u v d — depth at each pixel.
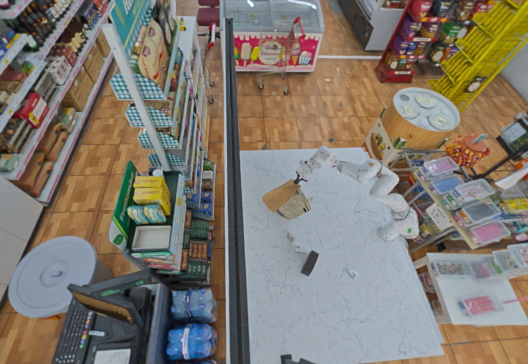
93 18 3.518
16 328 2.017
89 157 2.966
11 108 2.163
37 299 1.667
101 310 1.237
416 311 1.460
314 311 1.432
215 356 1.986
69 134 2.960
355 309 1.449
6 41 2.190
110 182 2.796
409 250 2.477
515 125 2.407
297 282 1.513
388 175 1.341
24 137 2.325
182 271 1.681
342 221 1.749
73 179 2.792
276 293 1.473
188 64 1.996
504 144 2.527
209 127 3.333
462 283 1.946
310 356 1.315
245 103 3.629
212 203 2.498
